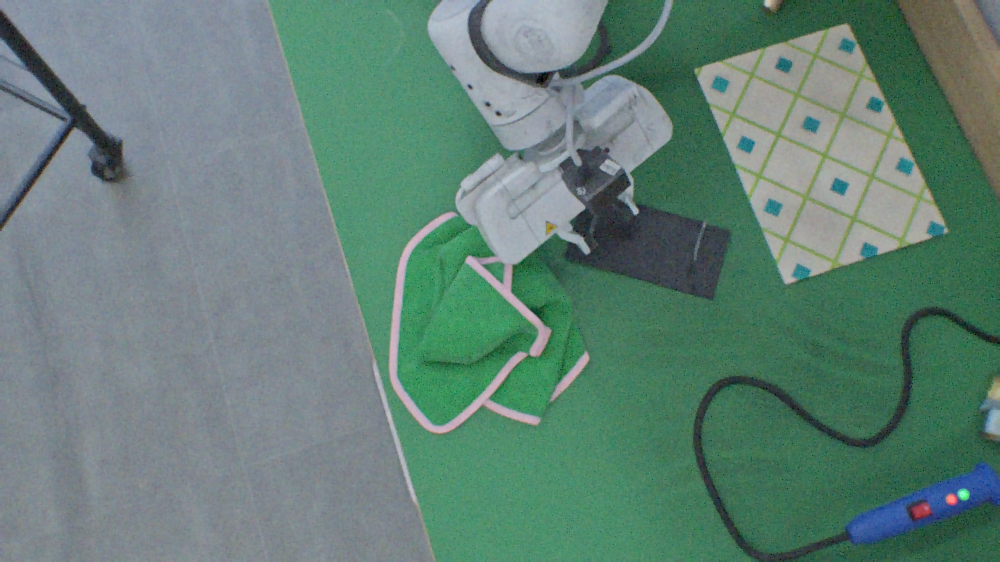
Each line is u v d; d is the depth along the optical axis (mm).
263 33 2129
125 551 1816
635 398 999
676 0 1133
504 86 880
